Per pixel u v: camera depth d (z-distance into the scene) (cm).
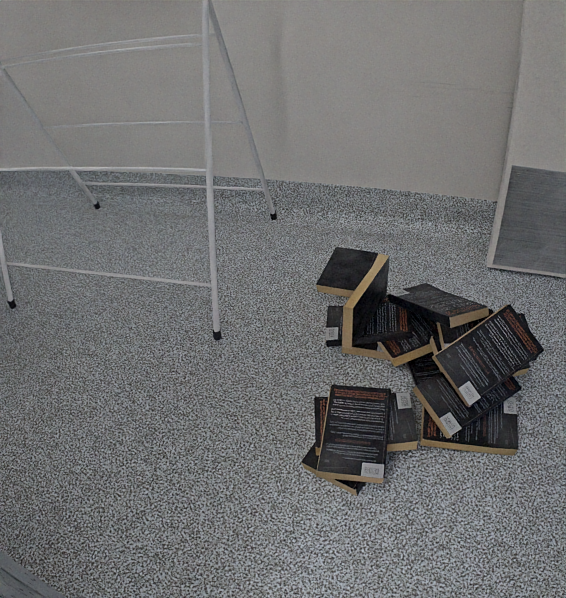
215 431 97.1
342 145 132.2
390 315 106.4
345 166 136.2
